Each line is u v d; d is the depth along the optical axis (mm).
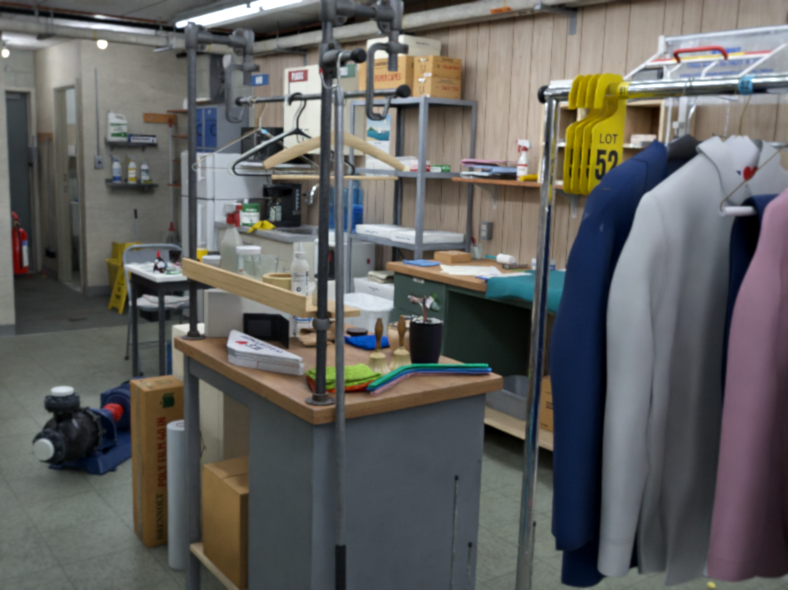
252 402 2322
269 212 6371
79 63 7945
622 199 1337
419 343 2410
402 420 2211
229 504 2532
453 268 4540
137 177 8373
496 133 4901
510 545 3301
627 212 1352
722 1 3680
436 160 5369
